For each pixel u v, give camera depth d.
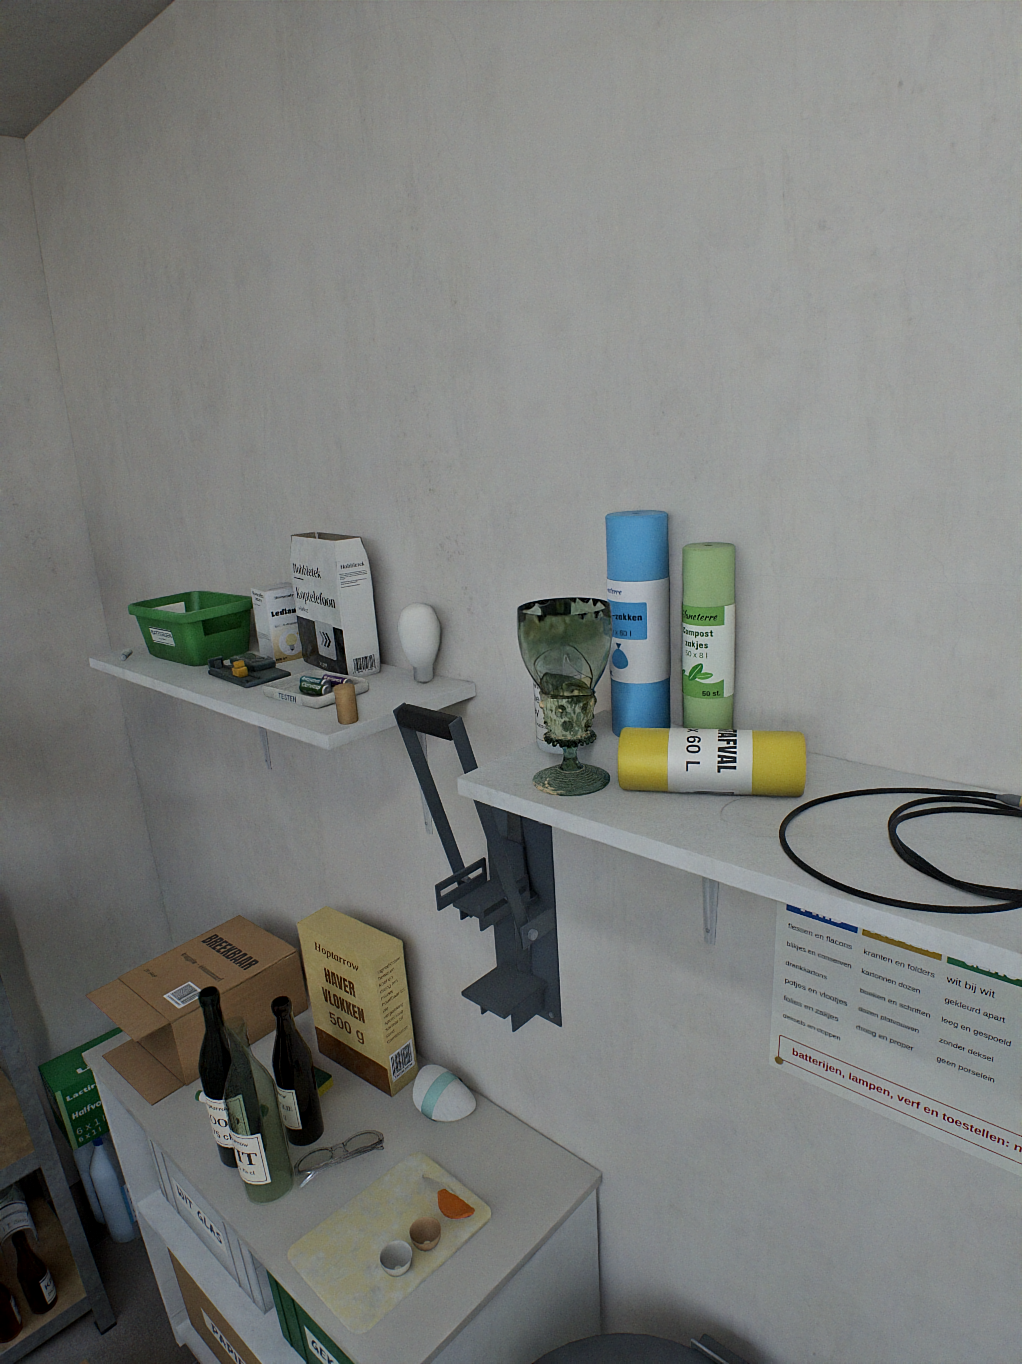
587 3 0.753
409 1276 1.027
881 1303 0.897
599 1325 1.262
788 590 0.773
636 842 0.659
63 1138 2.007
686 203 0.742
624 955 1.039
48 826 1.889
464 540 1.047
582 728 0.735
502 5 0.814
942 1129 0.795
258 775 1.586
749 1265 1.025
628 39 0.736
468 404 0.985
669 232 0.761
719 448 0.784
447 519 1.058
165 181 1.309
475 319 0.945
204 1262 1.446
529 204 0.856
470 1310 0.986
